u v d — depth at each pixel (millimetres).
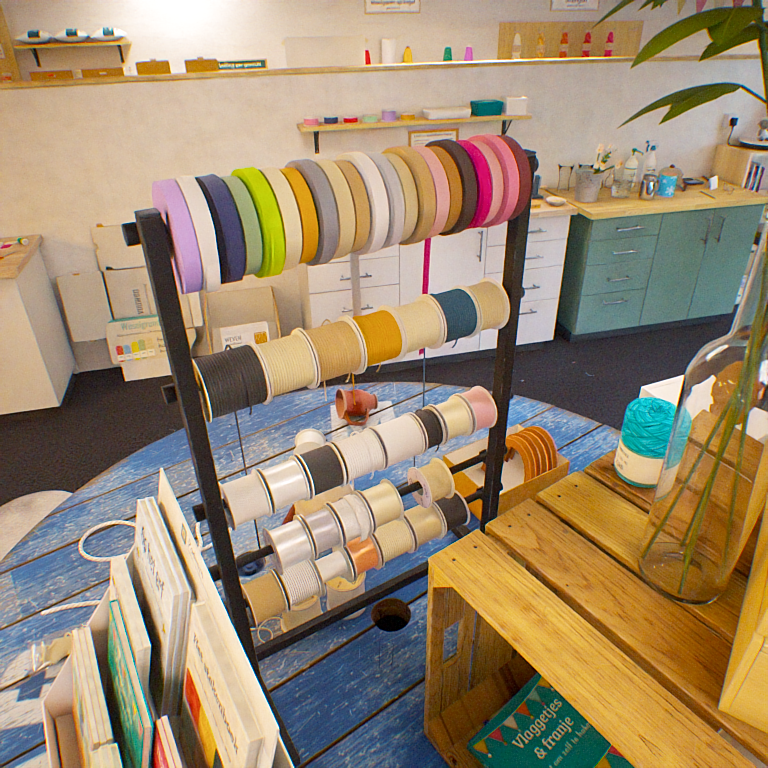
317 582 1087
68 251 3260
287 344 854
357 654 1173
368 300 3233
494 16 5435
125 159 3104
